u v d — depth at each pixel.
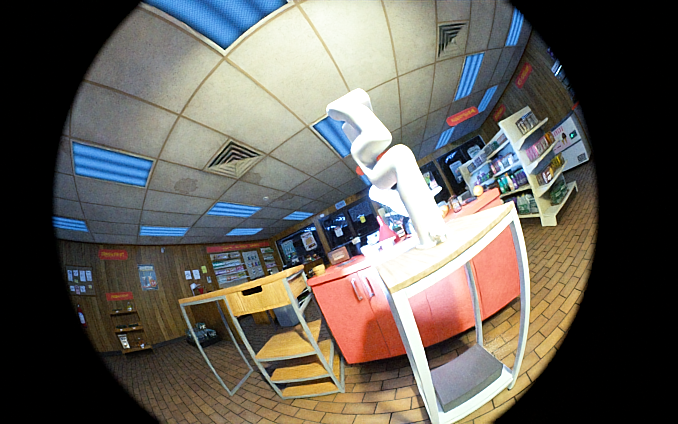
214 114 1.140
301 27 0.735
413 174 0.442
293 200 3.891
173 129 0.991
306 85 1.298
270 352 0.802
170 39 0.346
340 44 0.962
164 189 1.529
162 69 0.493
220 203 2.565
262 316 2.851
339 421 0.377
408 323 0.254
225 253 4.569
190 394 0.460
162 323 1.824
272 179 2.654
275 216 4.433
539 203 0.809
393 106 1.977
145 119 0.701
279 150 2.065
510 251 0.576
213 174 1.859
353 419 0.374
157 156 1.090
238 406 0.499
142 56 0.284
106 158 0.570
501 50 0.758
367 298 0.930
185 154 1.323
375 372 0.775
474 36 0.726
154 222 1.945
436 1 0.445
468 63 1.213
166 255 2.796
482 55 0.999
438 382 0.309
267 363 1.254
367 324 0.902
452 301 0.712
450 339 0.707
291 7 0.550
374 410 0.407
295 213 4.874
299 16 0.640
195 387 0.602
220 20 0.443
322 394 0.648
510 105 1.929
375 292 0.915
